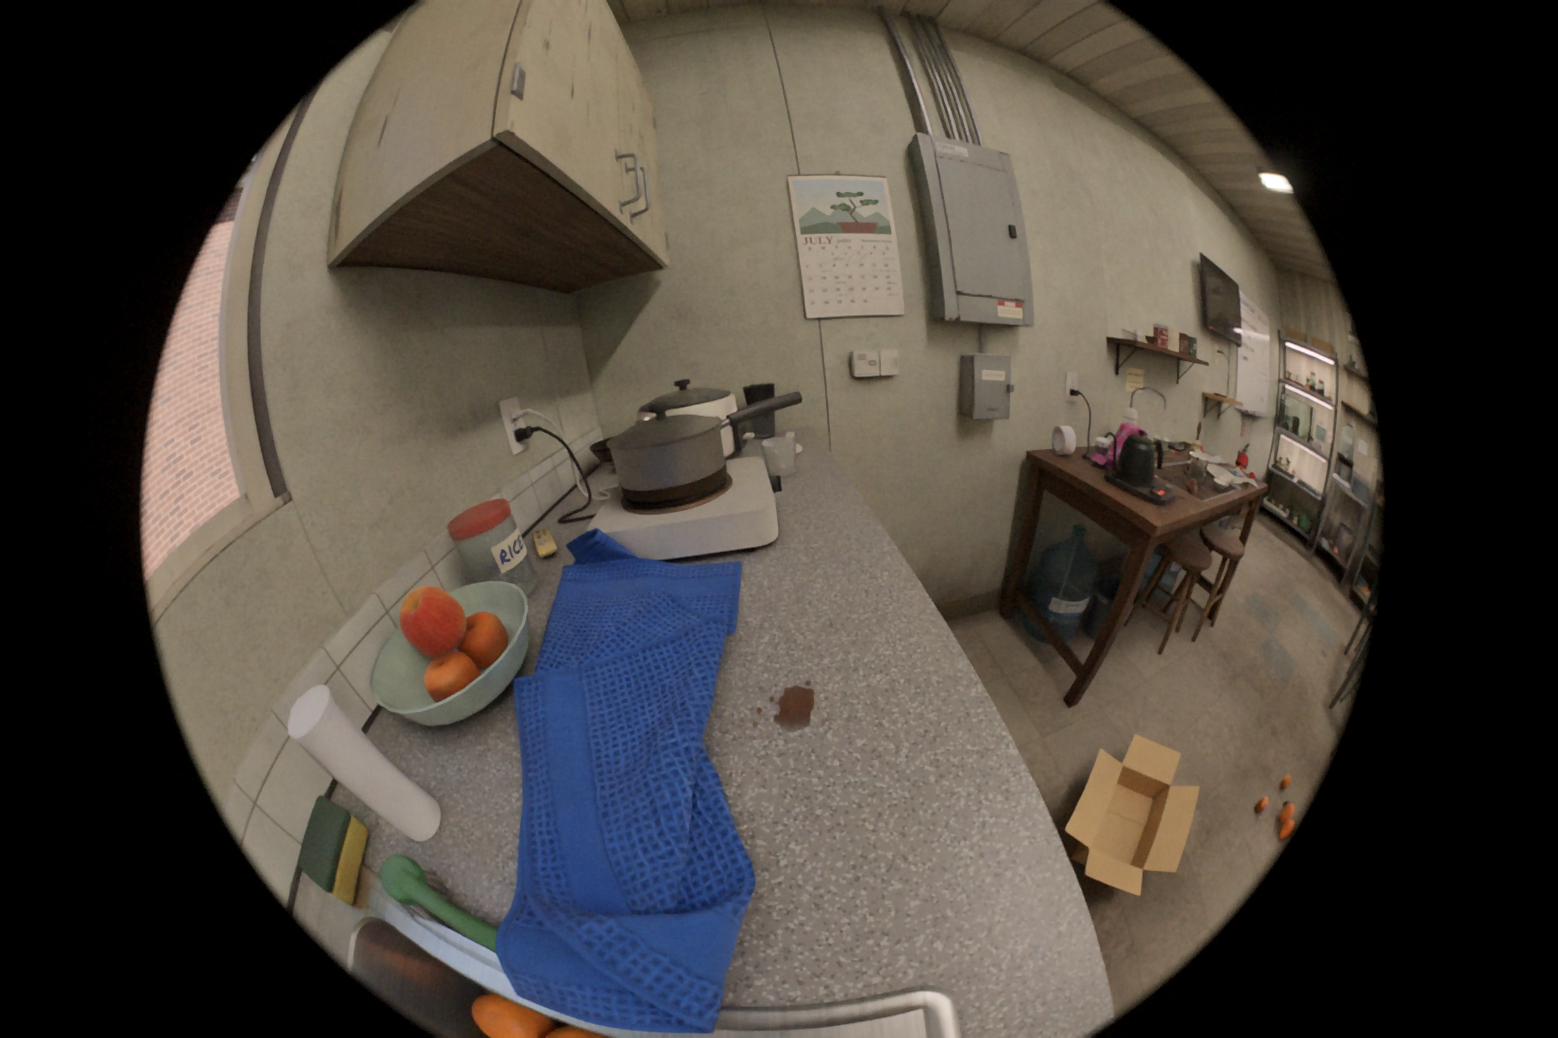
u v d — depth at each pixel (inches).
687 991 2.67
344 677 8.07
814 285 37.04
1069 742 32.04
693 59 21.98
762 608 15.19
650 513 19.16
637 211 20.54
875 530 19.82
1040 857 4.50
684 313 38.36
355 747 4.27
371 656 10.04
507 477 24.71
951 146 25.80
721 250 35.35
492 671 9.62
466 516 15.52
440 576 16.07
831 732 9.54
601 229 19.12
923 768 7.89
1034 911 3.28
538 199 12.23
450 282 16.49
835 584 16.03
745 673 12.08
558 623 14.41
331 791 4.85
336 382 9.12
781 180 31.63
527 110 6.51
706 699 10.27
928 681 10.55
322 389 8.29
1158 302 34.02
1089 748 29.89
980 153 25.75
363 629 9.97
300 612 6.77
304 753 4.26
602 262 26.62
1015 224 29.66
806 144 29.31
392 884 2.51
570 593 16.75
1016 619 54.98
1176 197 21.57
